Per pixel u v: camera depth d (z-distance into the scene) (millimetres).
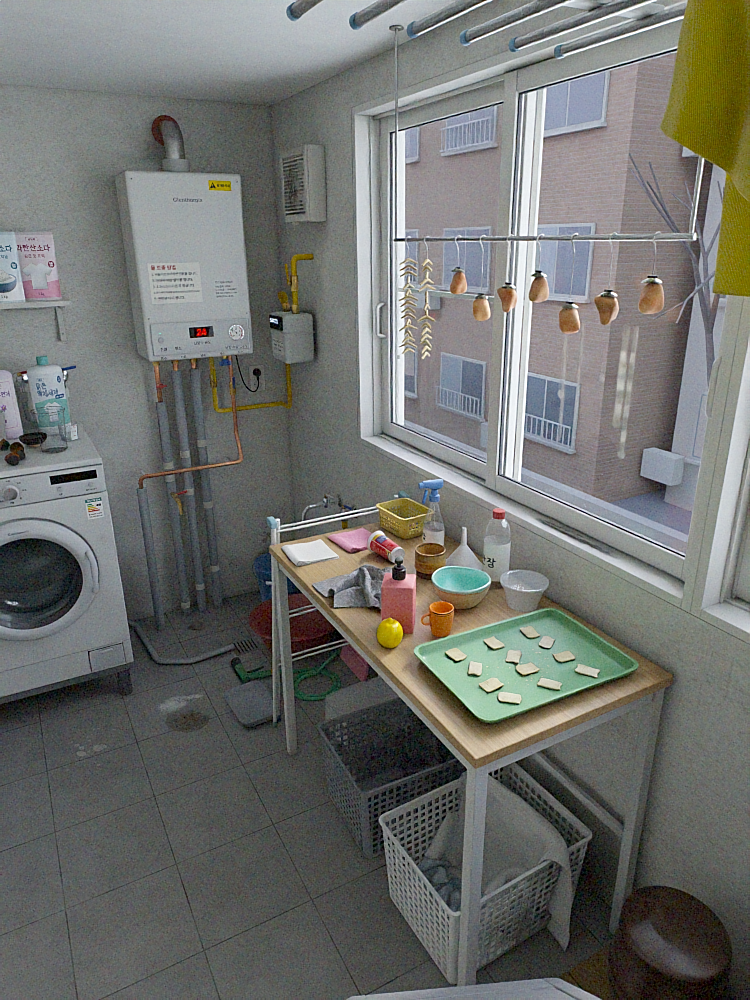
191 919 1851
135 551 3218
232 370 3091
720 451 1335
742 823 1443
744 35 741
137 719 2630
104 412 2964
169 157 2664
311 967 1725
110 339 2886
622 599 1631
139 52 2075
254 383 3243
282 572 2189
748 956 1491
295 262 2771
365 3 1667
